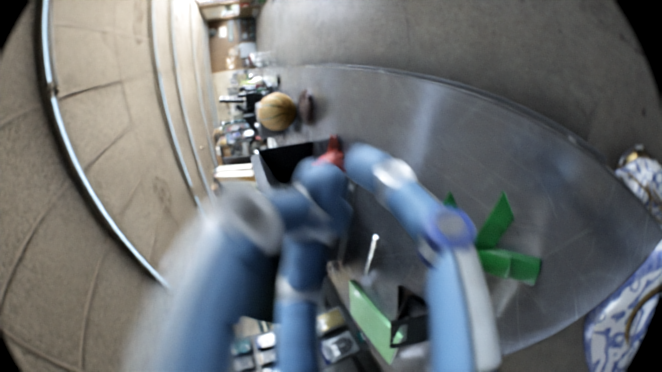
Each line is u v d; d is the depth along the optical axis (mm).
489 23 515
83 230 677
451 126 168
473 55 699
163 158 2423
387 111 254
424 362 258
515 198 118
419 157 223
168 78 2626
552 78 359
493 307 141
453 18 682
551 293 79
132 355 669
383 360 427
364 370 2815
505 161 122
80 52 451
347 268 541
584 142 141
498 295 136
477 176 154
